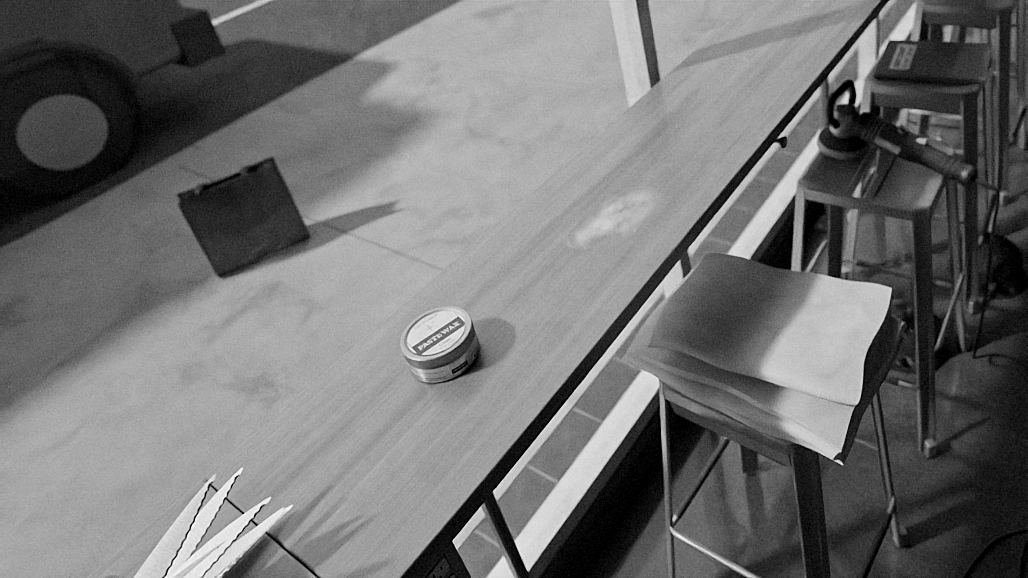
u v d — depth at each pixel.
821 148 1.859
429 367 0.992
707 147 1.418
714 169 1.348
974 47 2.207
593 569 1.801
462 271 1.210
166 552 0.755
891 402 2.077
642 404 1.971
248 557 0.820
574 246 1.218
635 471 1.942
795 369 1.165
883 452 1.547
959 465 1.877
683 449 2.057
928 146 1.718
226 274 3.136
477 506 0.860
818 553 1.290
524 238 1.260
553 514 1.736
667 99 1.618
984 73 2.064
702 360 1.275
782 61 1.687
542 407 0.942
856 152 1.822
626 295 1.095
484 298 1.143
